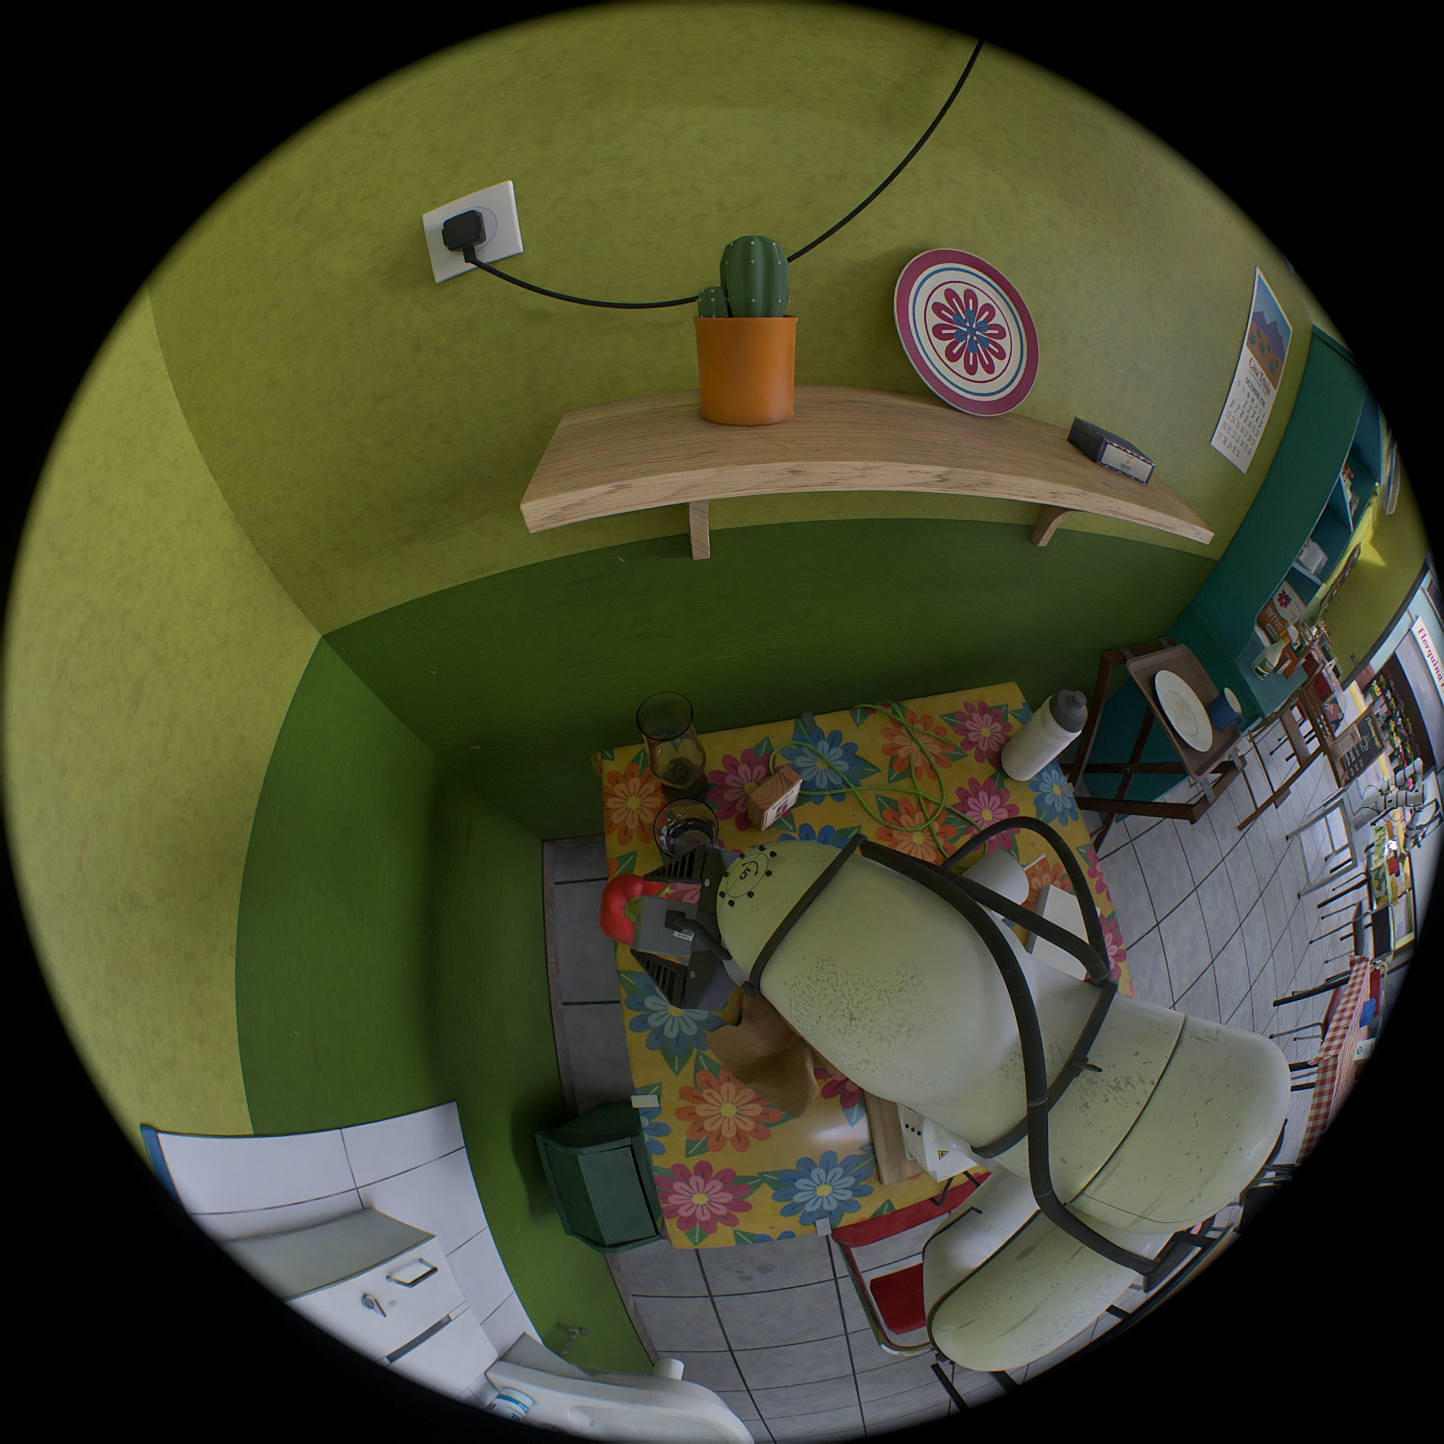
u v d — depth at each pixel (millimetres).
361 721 542
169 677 167
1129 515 251
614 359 293
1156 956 895
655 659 665
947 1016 90
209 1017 114
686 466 219
